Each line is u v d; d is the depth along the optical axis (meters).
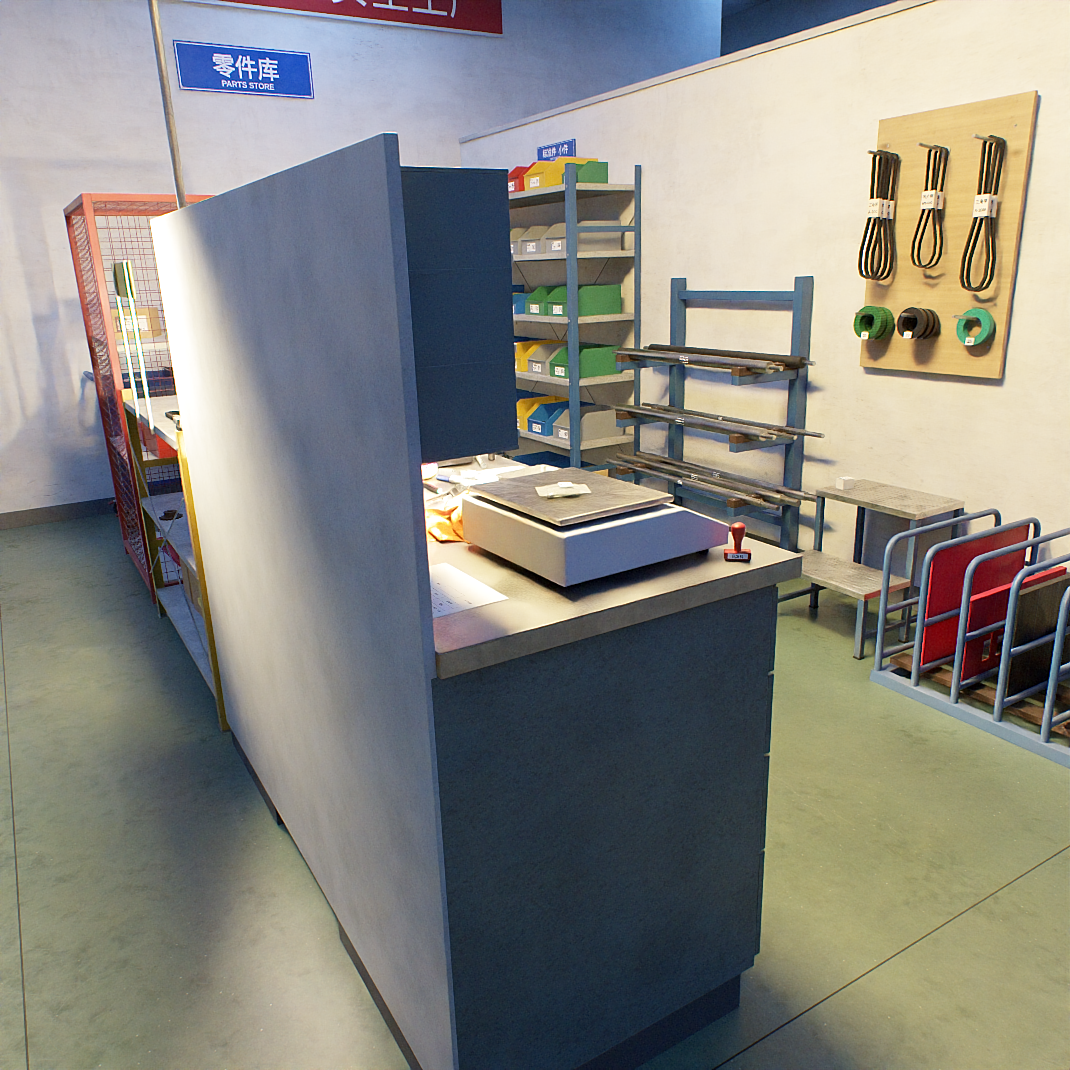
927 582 2.720
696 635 1.387
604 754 1.343
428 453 1.114
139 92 4.981
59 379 5.107
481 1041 1.350
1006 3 2.835
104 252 5.074
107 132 4.946
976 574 2.893
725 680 1.447
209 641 2.678
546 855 1.330
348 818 1.614
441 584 1.379
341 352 1.193
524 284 5.631
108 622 3.691
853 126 3.386
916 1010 1.669
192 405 2.214
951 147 3.034
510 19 5.999
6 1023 1.712
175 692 3.046
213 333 1.856
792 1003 1.692
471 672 1.178
